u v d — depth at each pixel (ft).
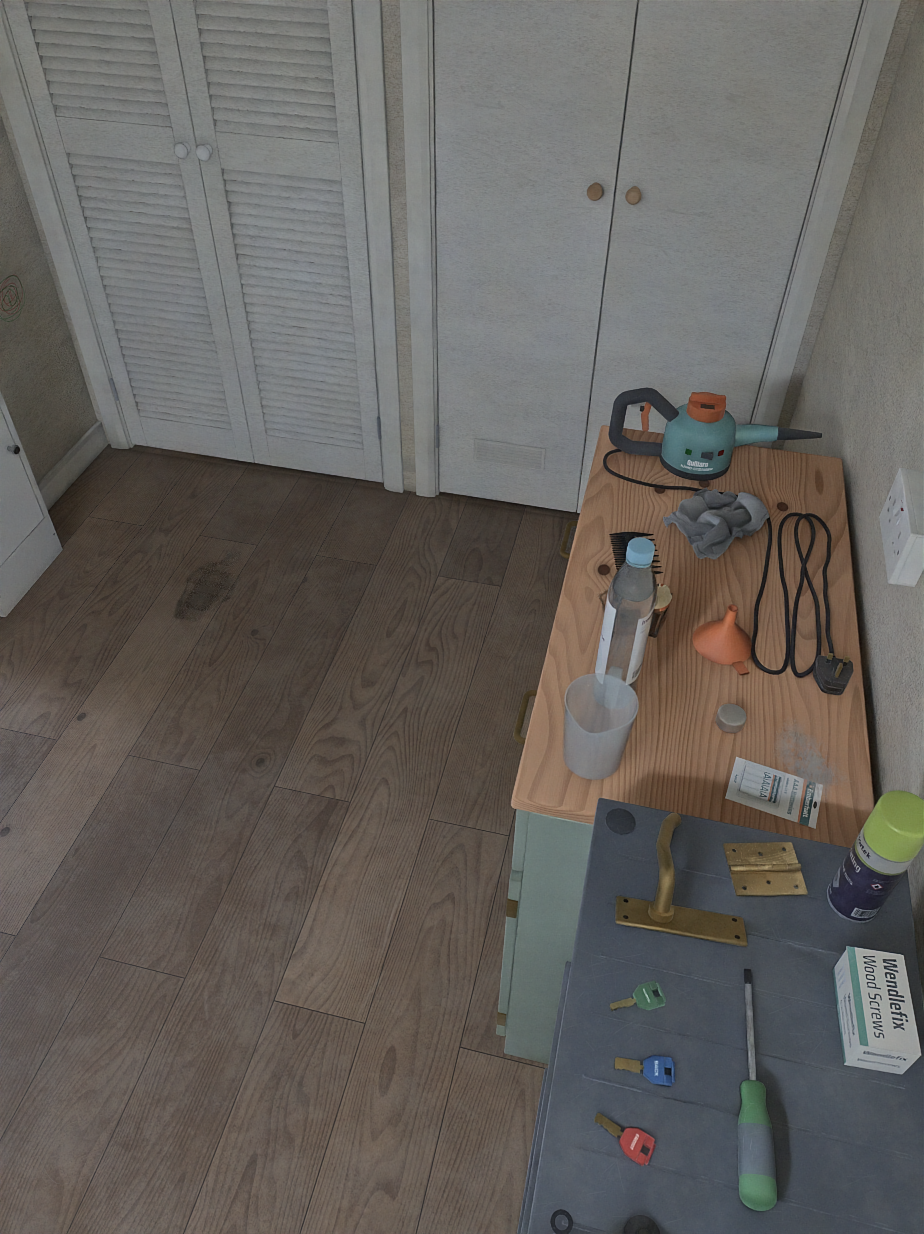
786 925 3.074
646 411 5.335
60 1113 5.481
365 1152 5.355
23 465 8.311
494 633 8.365
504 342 8.400
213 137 7.719
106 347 9.483
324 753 7.385
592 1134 2.616
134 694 7.797
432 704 7.761
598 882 3.177
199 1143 5.377
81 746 7.403
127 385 9.764
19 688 7.828
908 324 4.863
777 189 6.992
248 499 9.723
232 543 9.212
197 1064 5.688
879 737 4.127
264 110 7.480
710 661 4.367
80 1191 5.196
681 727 4.082
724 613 4.601
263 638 8.283
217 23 7.122
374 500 9.739
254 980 6.066
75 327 9.335
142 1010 5.918
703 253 7.445
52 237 8.677
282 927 6.331
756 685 4.264
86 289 9.063
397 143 7.406
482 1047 5.782
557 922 4.443
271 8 6.983
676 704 4.176
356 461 9.757
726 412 5.341
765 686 4.260
